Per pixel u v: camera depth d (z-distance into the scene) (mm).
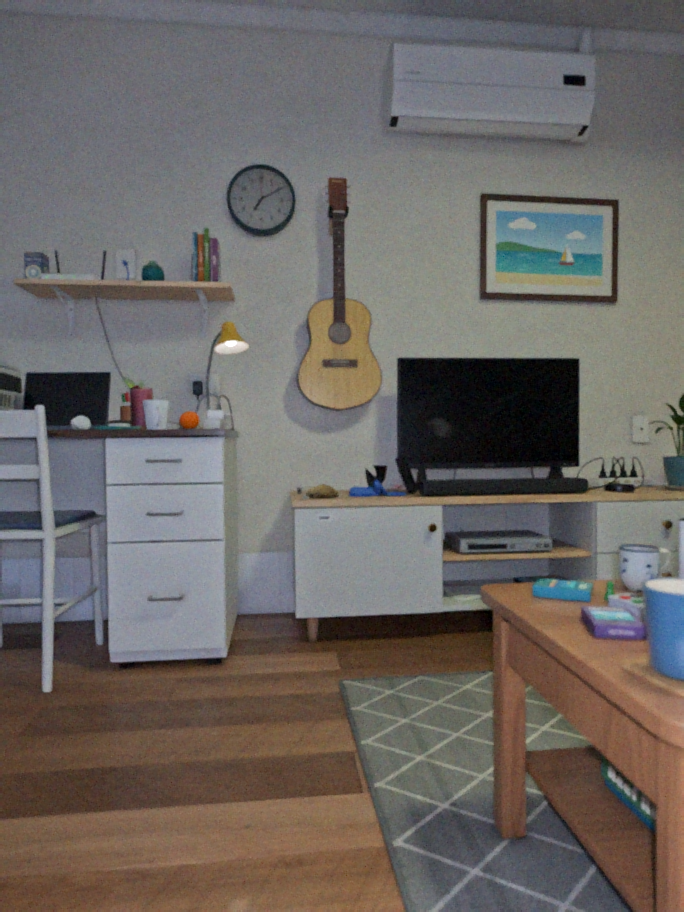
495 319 2506
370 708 1547
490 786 1196
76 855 1014
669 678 643
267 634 2165
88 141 2318
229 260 2385
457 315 2489
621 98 2544
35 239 2305
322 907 896
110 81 2321
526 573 2502
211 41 2359
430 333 2478
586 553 2157
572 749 1078
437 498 2066
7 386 2123
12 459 2256
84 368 2334
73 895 924
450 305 2484
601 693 672
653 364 2586
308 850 1021
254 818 1109
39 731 1452
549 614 897
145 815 1121
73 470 2281
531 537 2184
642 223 2566
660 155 2568
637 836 841
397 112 2285
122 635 1808
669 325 2590
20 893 930
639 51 2543
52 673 1816
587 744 1354
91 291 2215
